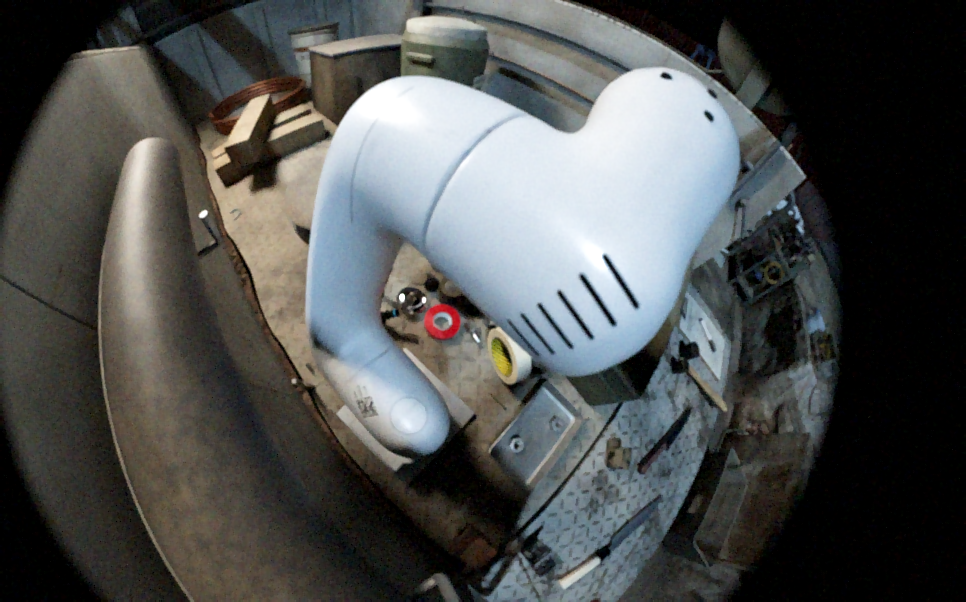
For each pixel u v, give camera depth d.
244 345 0.359
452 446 0.446
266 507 0.069
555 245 0.060
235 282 0.515
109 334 0.070
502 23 0.595
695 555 0.541
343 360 0.216
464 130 0.068
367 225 0.127
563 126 0.764
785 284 1.070
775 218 0.275
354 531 0.242
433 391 0.224
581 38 0.455
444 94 0.073
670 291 0.050
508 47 0.668
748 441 0.830
